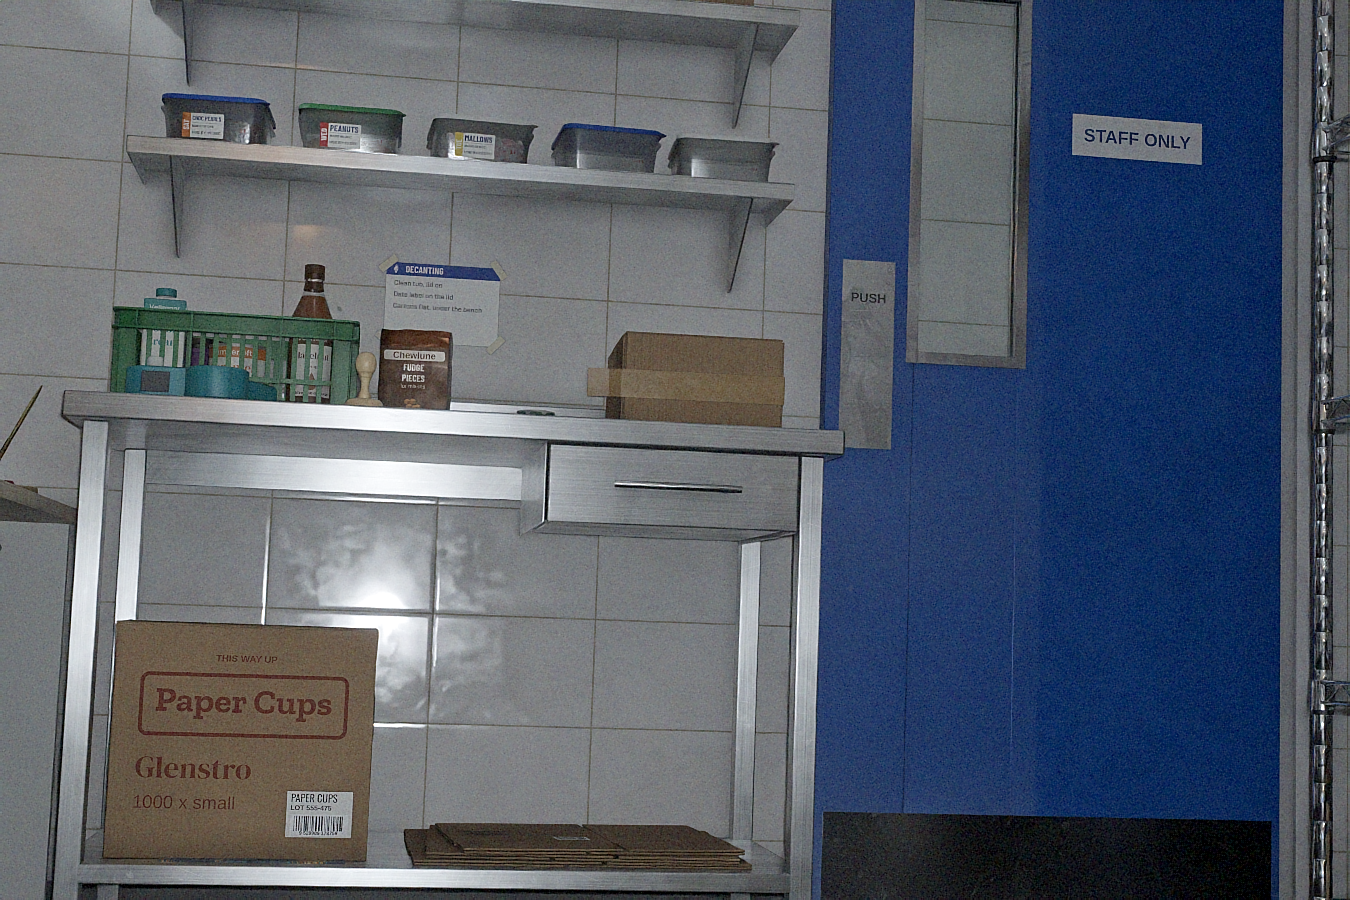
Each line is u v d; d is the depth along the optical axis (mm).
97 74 3452
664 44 3628
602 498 2945
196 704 2905
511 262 3544
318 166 3259
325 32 3526
